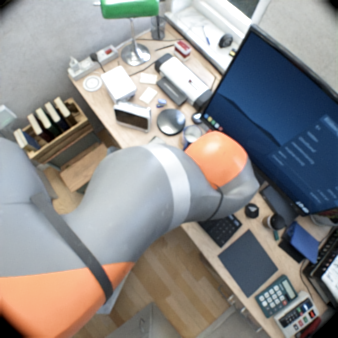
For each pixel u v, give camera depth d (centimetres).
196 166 28.5
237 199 33.7
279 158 65.2
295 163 61.6
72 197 152.4
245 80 56.7
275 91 52.2
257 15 85.2
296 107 50.6
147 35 108.6
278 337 70.6
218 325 127.4
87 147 139.4
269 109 57.0
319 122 48.2
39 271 12.7
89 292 14.6
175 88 96.1
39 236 14.1
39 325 11.4
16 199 14.4
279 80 49.5
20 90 88.8
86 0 75.5
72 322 13.2
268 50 46.6
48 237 14.5
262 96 56.0
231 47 101.7
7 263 11.6
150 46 106.3
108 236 17.2
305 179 62.3
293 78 46.5
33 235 13.8
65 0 69.7
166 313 134.0
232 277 76.8
